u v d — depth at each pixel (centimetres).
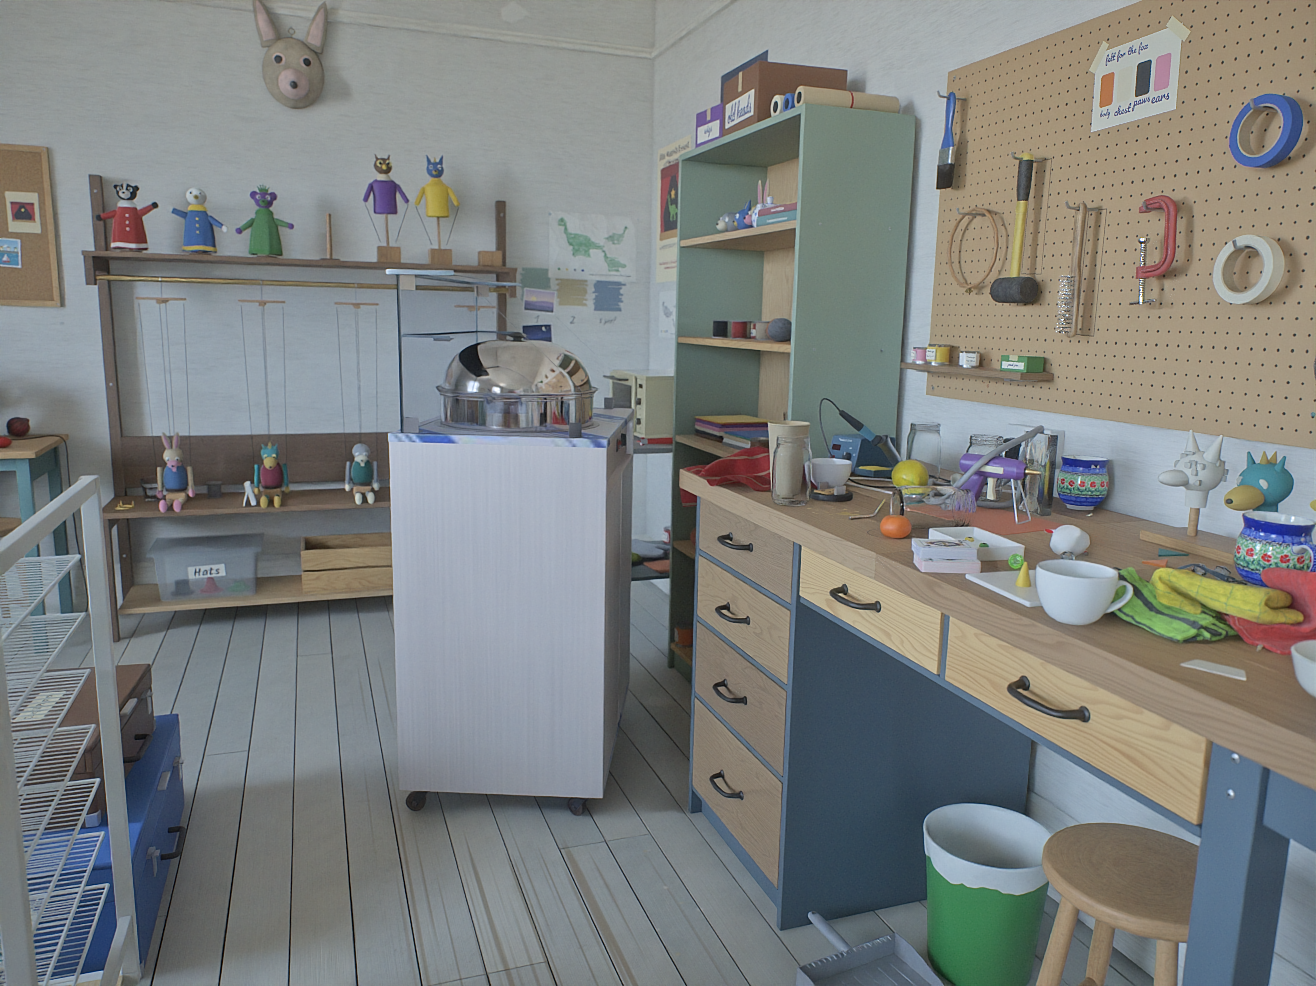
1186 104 178.6
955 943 188.4
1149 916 136.7
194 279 372.5
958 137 240.6
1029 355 220.1
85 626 390.4
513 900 215.0
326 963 192.9
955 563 146.0
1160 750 111.1
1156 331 186.9
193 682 335.1
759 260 343.0
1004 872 180.4
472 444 231.1
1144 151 187.9
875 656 202.4
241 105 394.9
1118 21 192.5
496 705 242.6
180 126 388.8
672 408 369.1
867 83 282.4
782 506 195.2
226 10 387.3
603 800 260.3
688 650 349.2
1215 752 104.8
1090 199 201.2
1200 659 110.5
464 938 201.6
